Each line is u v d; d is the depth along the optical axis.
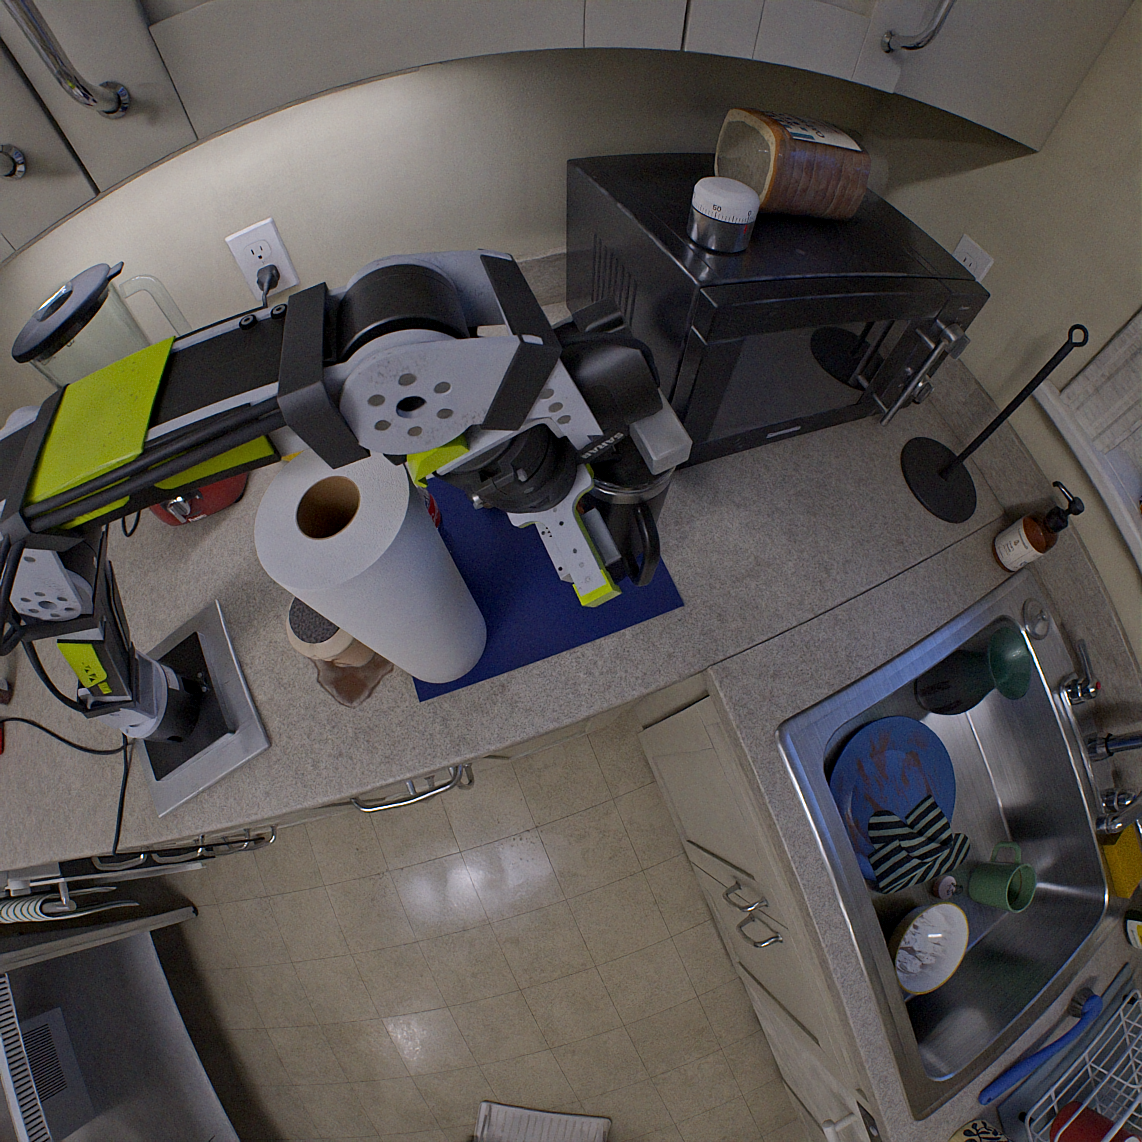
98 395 0.134
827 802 0.451
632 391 0.207
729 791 0.639
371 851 1.199
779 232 0.408
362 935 1.095
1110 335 0.334
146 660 0.386
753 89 0.443
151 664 0.394
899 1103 0.288
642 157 0.477
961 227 0.474
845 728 0.656
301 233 0.463
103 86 0.091
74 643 0.207
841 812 0.596
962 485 0.608
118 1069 0.606
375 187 0.453
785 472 0.609
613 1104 0.894
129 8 0.073
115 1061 0.615
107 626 0.233
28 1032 0.506
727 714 0.496
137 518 0.566
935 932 0.506
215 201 0.363
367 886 1.157
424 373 0.154
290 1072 0.861
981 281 0.492
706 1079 0.925
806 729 0.482
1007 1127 0.237
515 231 0.596
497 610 0.528
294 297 0.160
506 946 1.111
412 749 0.471
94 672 0.245
